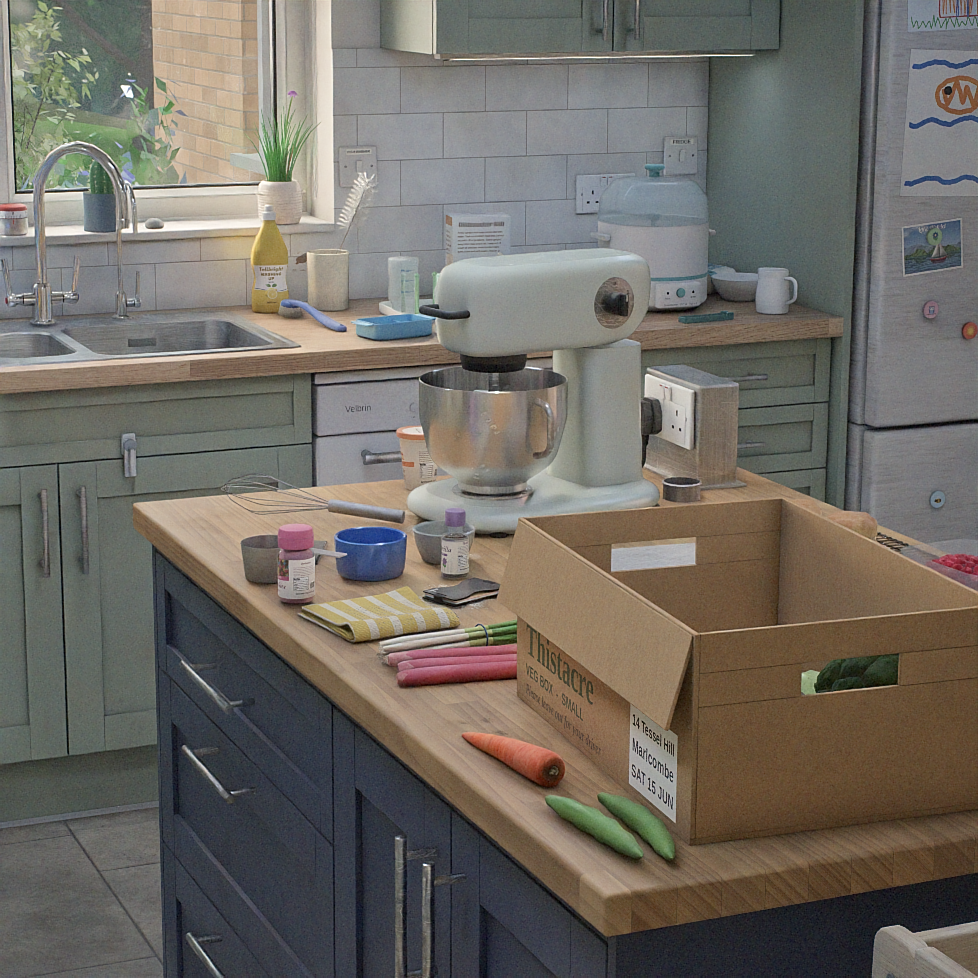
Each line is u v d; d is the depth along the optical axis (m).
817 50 4.937
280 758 2.795
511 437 3.075
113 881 4.289
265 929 2.912
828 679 2.133
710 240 5.435
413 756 2.314
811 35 4.954
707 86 5.377
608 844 2.020
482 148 5.192
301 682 2.695
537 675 2.370
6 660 4.418
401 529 3.125
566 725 2.299
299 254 5.076
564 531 2.409
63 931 4.072
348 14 5.016
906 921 2.076
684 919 1.959
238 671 2.956
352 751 2.548
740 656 2.007
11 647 4.417
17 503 4.356
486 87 5.166
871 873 2.025
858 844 2.037
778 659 2.020
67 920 4.118
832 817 2.072
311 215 5.225
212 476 4.495
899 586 2.255
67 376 4.304
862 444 4.995
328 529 3.123
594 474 3.219
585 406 3.207
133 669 4.521
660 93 5.334
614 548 3.032
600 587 2.178
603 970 1.990
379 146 5.097
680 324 4.829
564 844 2.033
